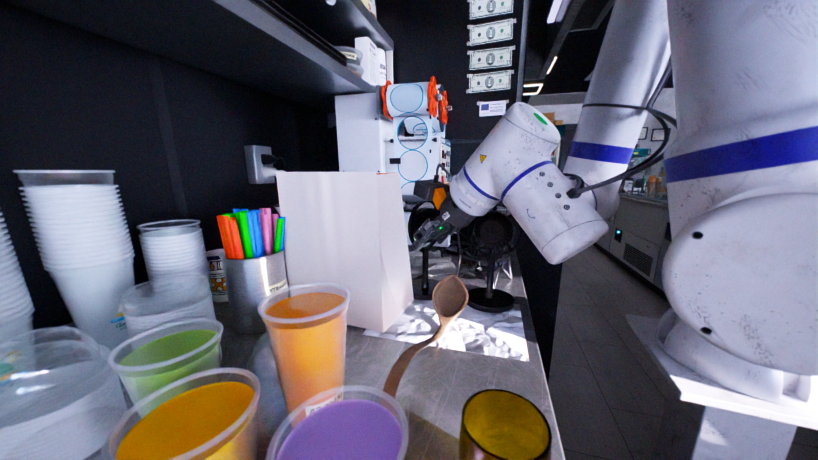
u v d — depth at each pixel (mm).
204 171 768
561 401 1493
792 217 232
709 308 276
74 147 533
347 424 224
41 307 506
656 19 413
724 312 269
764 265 246
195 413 236
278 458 197
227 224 498
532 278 1250
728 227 259
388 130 1026
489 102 1141
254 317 537
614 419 1388
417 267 906
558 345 1969
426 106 865
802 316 235
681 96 308
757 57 248
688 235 280
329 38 1053
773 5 238
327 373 307
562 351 1904
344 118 980
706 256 272
